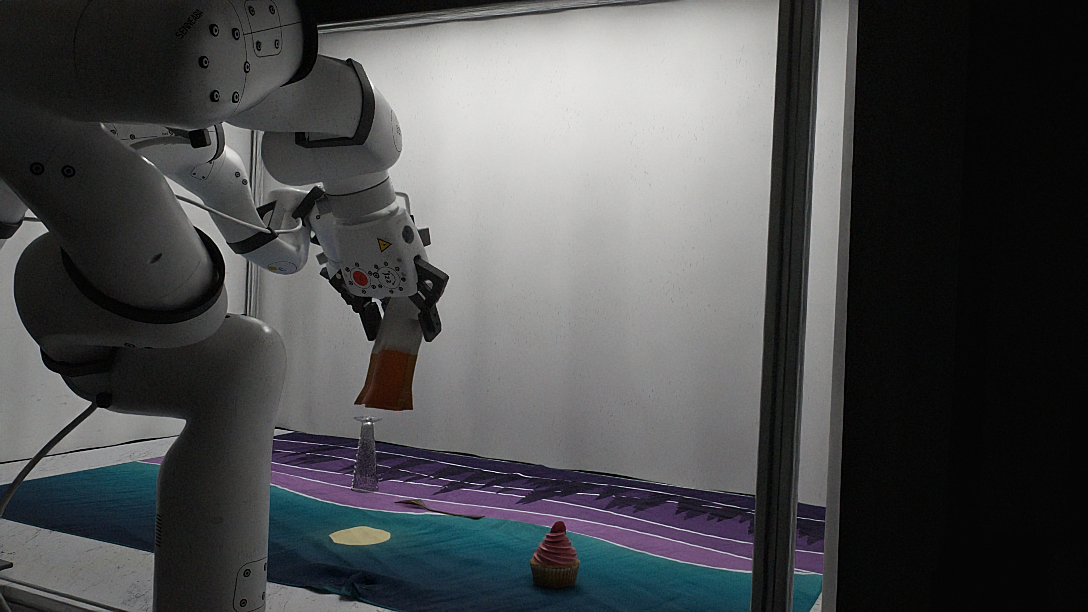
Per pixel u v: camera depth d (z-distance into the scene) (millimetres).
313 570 1199
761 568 519
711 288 1825
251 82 636
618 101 1928
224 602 786
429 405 2121
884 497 777
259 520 810
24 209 1111
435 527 1440
